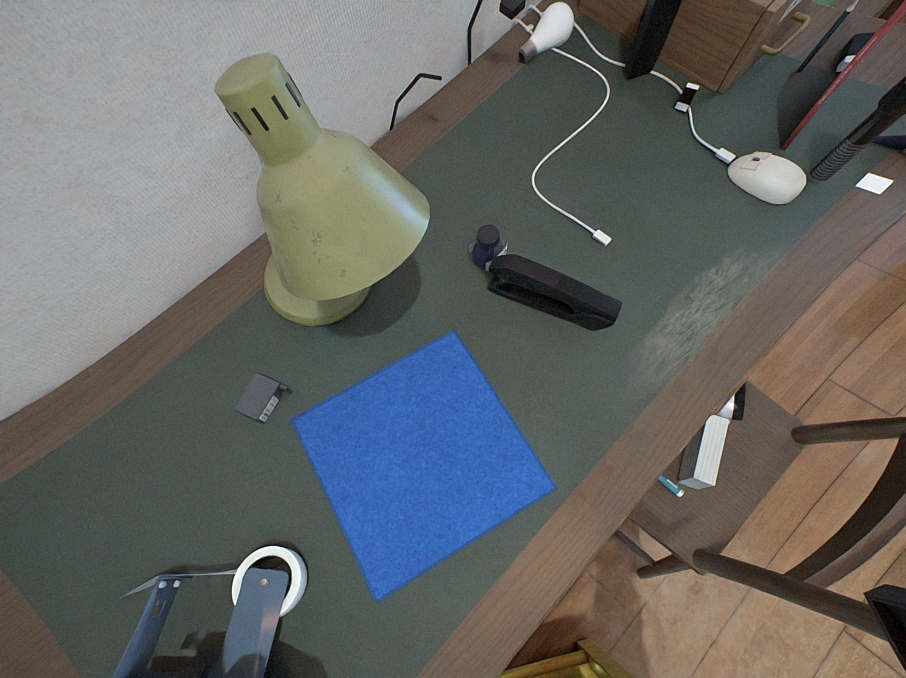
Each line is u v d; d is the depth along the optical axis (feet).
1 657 2.125
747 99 2.902
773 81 2.929
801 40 2.998
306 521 2.217
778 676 4.119
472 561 2.138
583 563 2.122
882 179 2.683
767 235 2.614
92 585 2.175
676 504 3.110
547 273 2.320
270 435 2.353
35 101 1.815
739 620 4.229
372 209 1.328
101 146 1.984
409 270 2.624
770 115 2.858
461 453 2.283
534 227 2.685
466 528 2.175
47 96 1.823
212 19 1.980
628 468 2.245
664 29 2.746
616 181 2.763
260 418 2.316
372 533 2.182
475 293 2.565
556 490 2.223
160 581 2.028
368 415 2.359
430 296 2.569
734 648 4.169
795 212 2.651
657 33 2.749
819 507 4.498
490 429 2.315
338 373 2.444
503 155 2.851
